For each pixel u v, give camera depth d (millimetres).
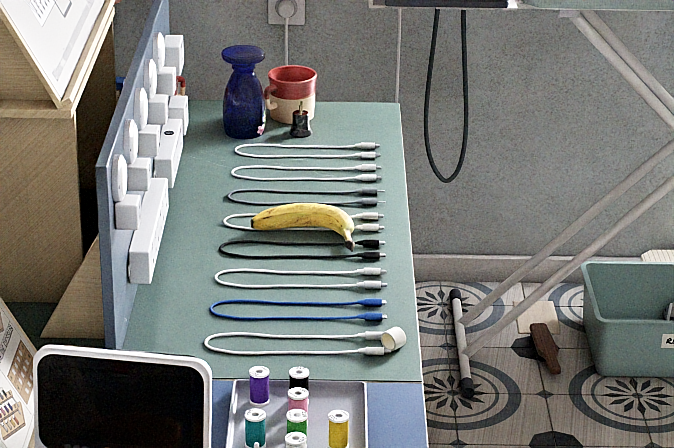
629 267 3762
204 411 1828
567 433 3374
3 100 2150
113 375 1830
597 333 3556
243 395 2047
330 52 3739
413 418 2011
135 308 2258
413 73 3761
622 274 3769
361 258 2408
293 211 2473
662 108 3314
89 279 2140
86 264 2130
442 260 3961
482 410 3451
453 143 3837
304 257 2406
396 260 2404
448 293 3929
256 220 2465
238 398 2040
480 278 3982
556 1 3134
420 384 2085
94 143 2584
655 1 3134
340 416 1930
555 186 3885
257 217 2468
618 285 3779
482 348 3690
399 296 2302
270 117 2913
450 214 3918
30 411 1970
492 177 3875
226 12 3699
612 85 3771
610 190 3888
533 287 3964
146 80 2349
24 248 2232
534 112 3802
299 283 2333
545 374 3590
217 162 2725
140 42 2398
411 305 2278
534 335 3679
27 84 2142
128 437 1851
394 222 2523
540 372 3601
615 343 3537
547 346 3634
